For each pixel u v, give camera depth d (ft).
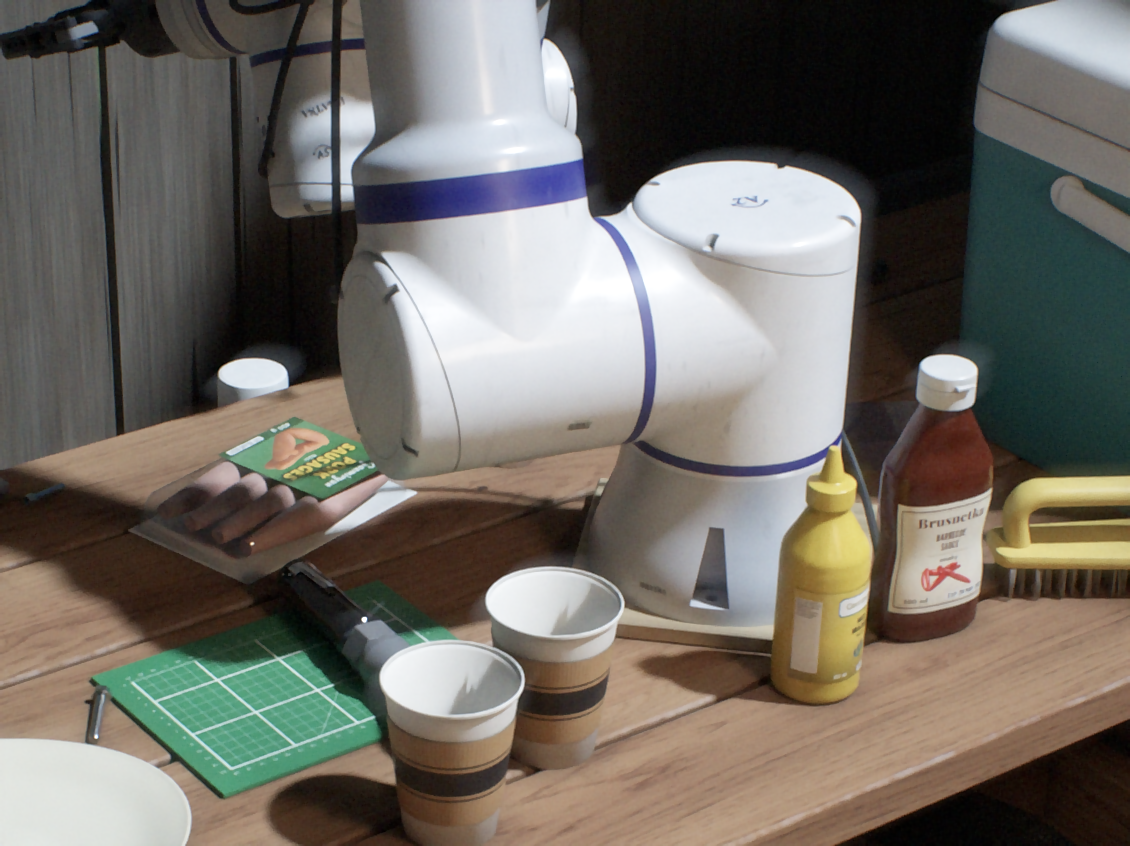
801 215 6.612
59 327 9.876
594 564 7.061
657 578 6.876
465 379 6.335
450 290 6.342
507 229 6.323
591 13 10.655
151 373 10.182
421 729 5.962
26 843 6.108
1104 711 6.785
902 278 8.719
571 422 6.496
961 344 7.797
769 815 6.283
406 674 6.145
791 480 6.788
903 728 6.589
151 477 7.552
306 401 7.944
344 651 6.670
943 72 11.869
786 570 6.541
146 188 9.842
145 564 7.164
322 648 6.816
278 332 10.433
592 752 6.475
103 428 10.162
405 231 6.357
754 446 6.710
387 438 6.512
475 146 6.298
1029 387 7.611
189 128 9.841
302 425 7.588
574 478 7.590
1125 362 7.296
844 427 7.682
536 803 6.306
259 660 6.765
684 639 6.874
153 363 10.168
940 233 9.015
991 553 7.289
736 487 6.762
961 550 6.831
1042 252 7.419
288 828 6.208
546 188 6.358
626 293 6.459
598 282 6.450
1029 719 6.635
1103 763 8.622
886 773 6.431
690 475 6.775
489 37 6.319
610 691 6.701
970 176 11.707
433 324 6.311
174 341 10.181
